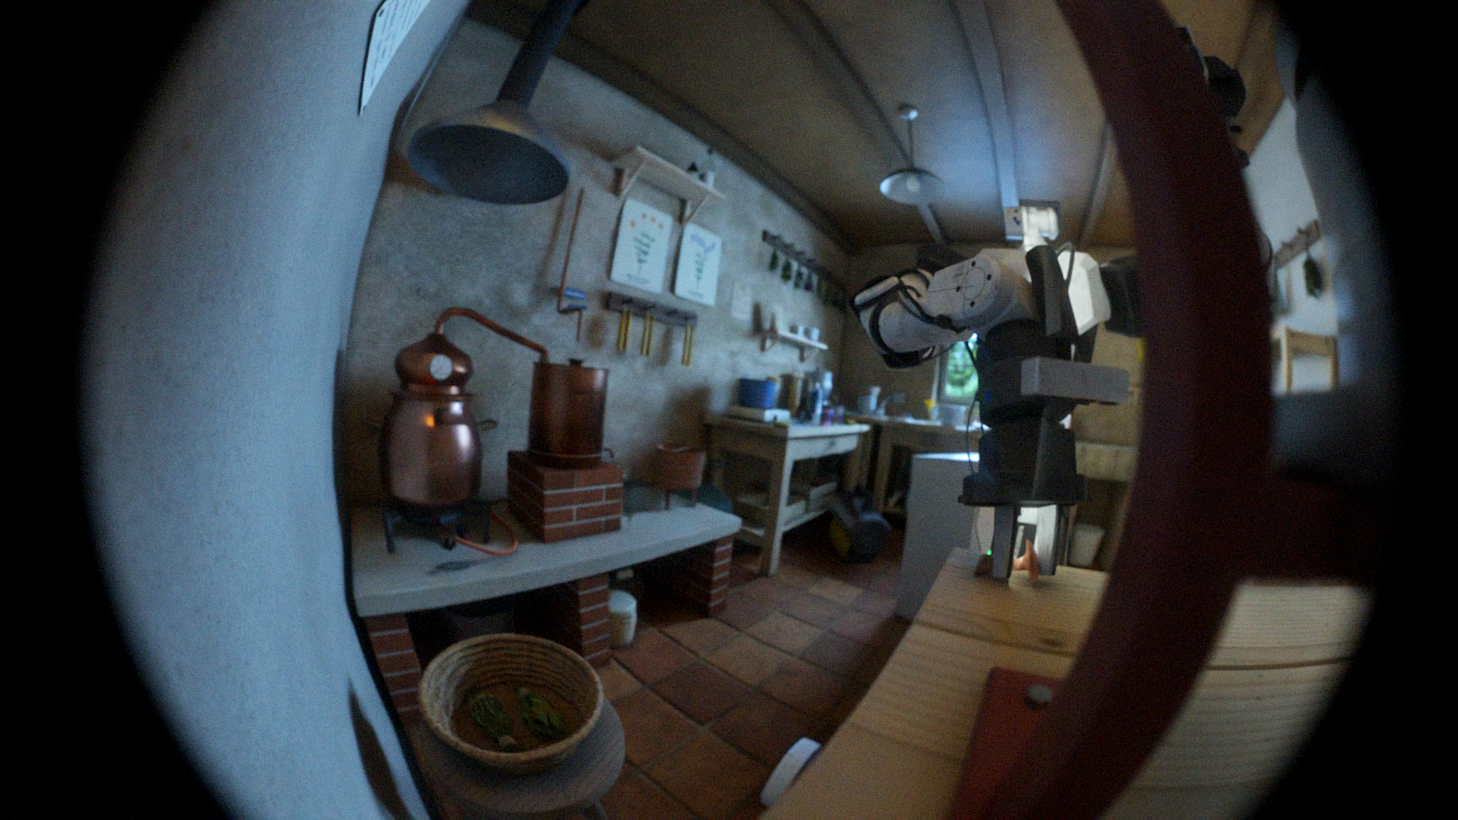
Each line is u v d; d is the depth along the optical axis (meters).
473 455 0.893
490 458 1.311
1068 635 0.166
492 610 1.053
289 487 0.233
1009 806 0.050
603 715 0.454
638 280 1.783
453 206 1.077
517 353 1.380
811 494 2.450
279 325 0.194
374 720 0.332
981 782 0.073
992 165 1.777
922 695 0.140
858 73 1.347
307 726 0.094
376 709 0.396
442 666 0.375
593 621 1.044
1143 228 0.058
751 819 0.545
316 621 0.230
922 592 1.482
